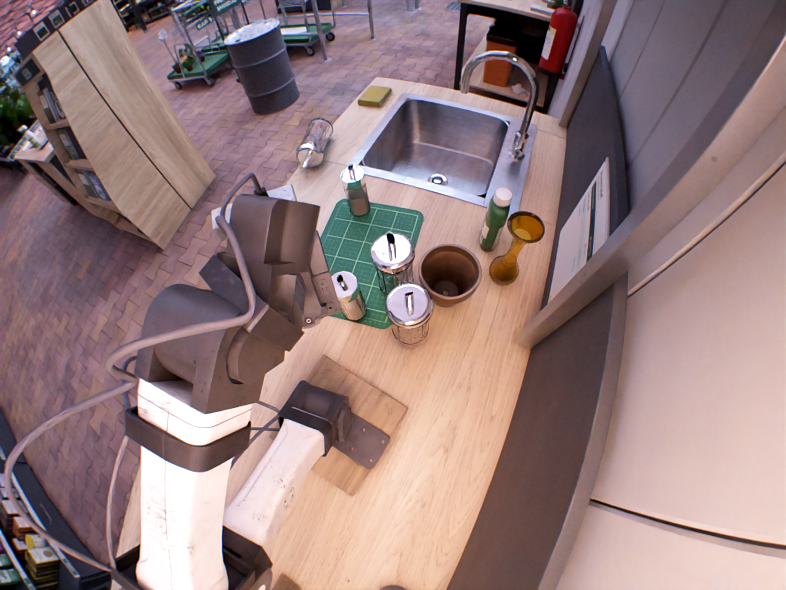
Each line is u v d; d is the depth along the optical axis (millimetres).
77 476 1213
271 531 265
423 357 594
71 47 593
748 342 137
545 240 685
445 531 478
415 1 3136
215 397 148
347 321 623
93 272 1771
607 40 617
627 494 210
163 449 137
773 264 122
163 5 4947
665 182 192
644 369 262
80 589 720
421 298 487
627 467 229
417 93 908
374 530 480
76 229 1976
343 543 471
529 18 1513
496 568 308
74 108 797
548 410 389
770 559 58
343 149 807
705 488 131
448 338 606
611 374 278
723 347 161
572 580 214
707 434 151
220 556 173
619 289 311
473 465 520
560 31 1158
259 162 2044
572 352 379
